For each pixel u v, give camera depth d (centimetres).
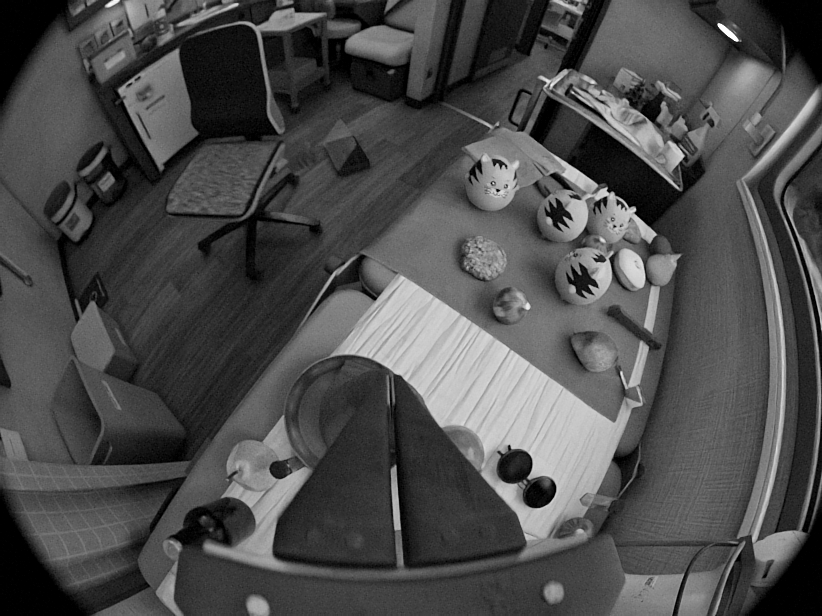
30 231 72.2
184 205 89.1
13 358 31.7
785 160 23.9
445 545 6.3
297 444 36.2
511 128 201.3
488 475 38.8
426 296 48.9
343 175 161.6
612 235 52.2
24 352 40.0
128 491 39.7
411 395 12.9
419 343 45.8
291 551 5.6
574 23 477.2
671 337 59.0
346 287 135.1
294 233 143.3
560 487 38.5
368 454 9.4
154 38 82.7
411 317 47.4
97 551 16.3
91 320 87.1
